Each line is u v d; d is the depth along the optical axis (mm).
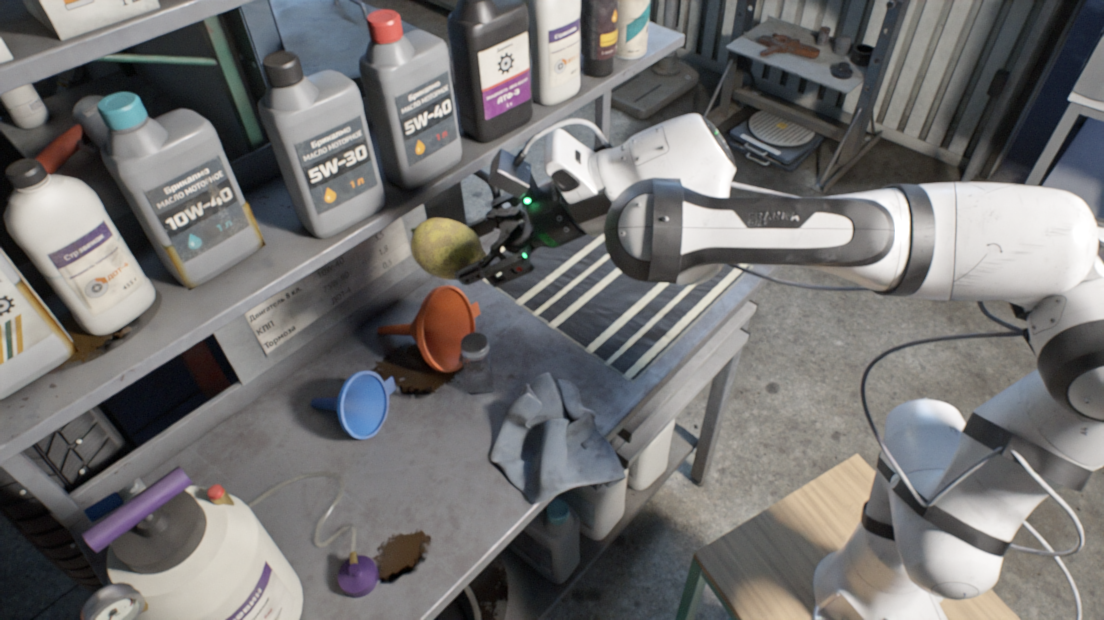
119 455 1110
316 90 785
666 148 736
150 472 1073
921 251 613
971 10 2717
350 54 1817
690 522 1949
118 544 717
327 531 1004
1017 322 2441
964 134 2980
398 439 1109
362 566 945
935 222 612
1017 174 3030
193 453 1097
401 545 988
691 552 1889
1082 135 2833
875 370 2305
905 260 618
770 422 2172
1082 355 577
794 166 3056
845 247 610
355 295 1218
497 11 922
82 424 1075
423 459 1084
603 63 1139
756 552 1165
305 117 774
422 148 924
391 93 845
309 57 1809
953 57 2859
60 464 1054
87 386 732
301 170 809
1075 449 691
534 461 1074
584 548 1728
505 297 1322
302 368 1211
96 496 1019
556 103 1100
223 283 835
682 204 648
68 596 1829
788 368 2317
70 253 705
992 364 2315
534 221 807
